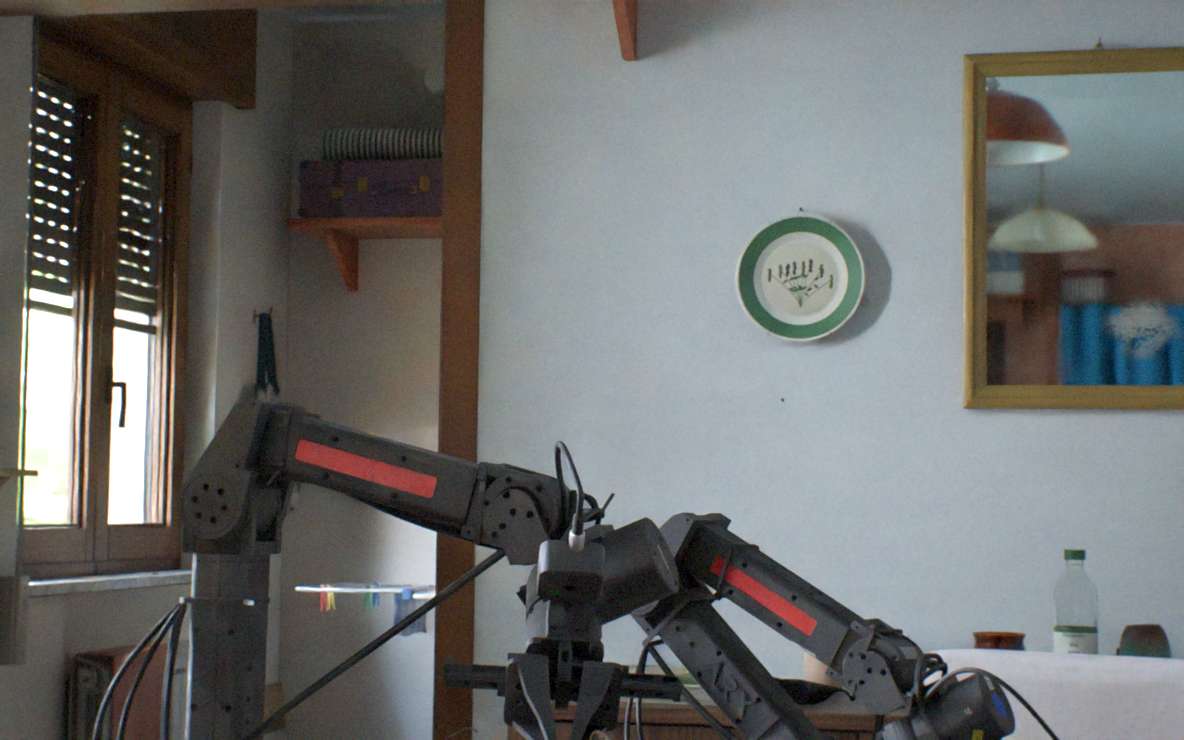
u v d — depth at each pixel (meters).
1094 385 3.510
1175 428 3.492
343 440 1.620
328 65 6.594
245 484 1.624
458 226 3.758
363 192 6.197
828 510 3.595
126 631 5.342
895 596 3.561
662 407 3.666
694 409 3.654
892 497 3.575
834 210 3.633
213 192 5.997
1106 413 3.516
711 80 3.694
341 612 6.448
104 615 5.210
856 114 3.638
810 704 3.250
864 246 3.618
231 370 6.075
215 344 5.961
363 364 6.496
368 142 6.307
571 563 1.466
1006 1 3.602
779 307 3.629
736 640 2.017
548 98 3.750
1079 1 3.578
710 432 3.646
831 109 3.647
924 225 3.600
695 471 3.646
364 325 6.505
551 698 1.509
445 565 3.714
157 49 5.398
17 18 4.760
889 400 3.589
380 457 1.610
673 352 3.670
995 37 3.601
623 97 3.723
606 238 3.709
